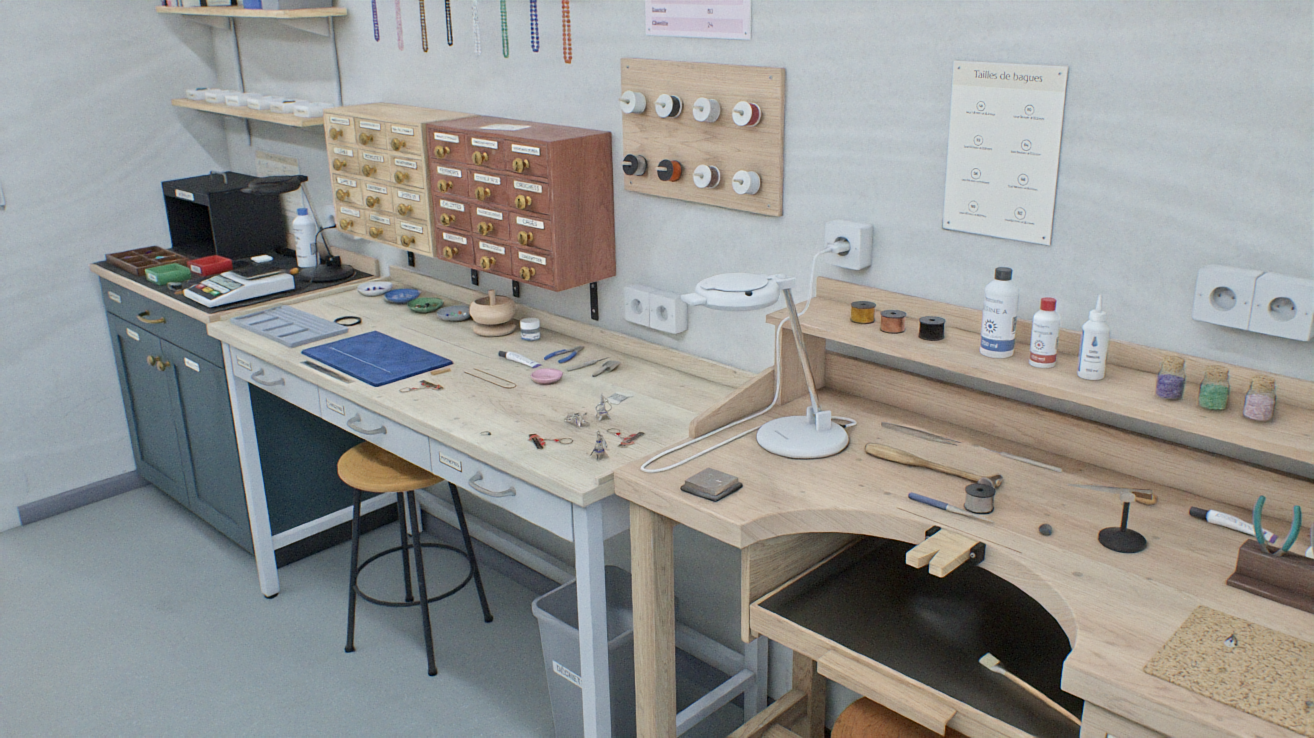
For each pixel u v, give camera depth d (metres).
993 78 1.941
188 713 2.864
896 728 1.904
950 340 2.044
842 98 2.173
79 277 3.807
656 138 2.525
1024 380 1.852
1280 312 1.691
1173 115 1.753
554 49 2.714
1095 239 1.892
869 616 1.887
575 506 2.142
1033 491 1.885
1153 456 1.895
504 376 2.657
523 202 2.592
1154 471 1.900
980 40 1.945
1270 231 1.698
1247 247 1.726
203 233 3.987
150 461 3.926
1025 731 1.602
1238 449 1.814
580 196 2.617
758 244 2.418
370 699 2.903
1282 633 1.476
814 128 2.237
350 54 3.348
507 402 2.501
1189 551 1.688
